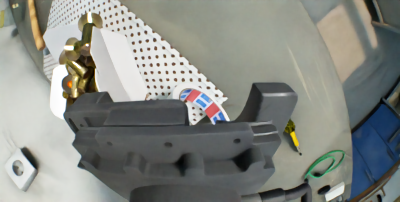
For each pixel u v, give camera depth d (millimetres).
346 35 709
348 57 798
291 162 290
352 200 633
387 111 677
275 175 325
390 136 538
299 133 241
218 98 226
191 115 252
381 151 596
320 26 758
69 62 126
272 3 141
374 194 529
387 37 466
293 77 189
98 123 51
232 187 50
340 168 292
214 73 208
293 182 341
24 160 129
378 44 579
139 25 180
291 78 190
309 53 164
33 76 252
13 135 137
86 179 269
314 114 214
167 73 216
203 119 256
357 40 683
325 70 170
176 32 183
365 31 598
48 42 103
